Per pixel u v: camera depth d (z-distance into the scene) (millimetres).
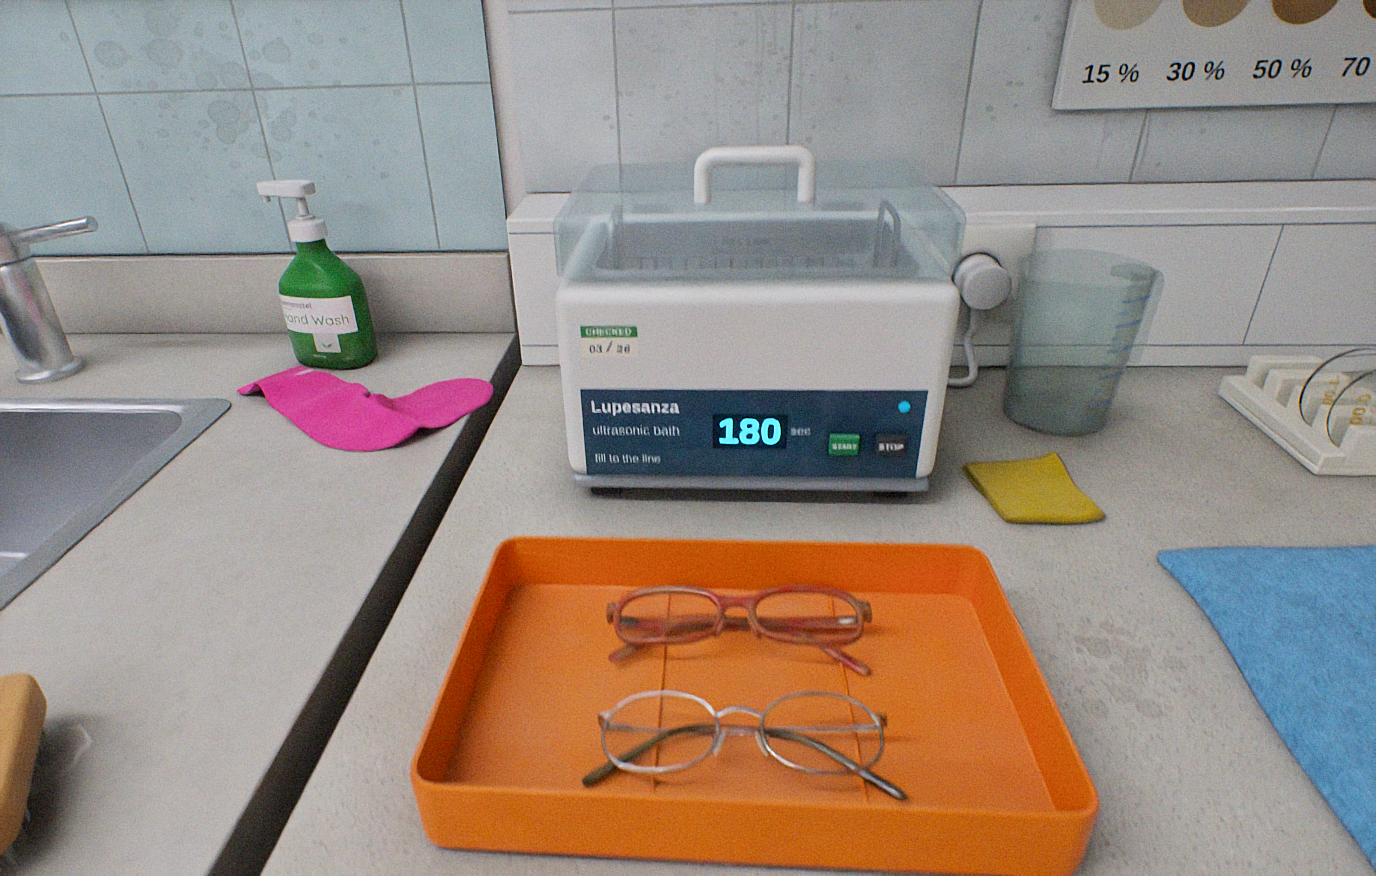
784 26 689
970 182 738
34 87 761
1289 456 579
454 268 804
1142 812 340
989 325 706
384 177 776
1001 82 697
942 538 509
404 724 394
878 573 448
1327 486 545
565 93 728
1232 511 523
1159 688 398
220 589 488
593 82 722
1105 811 341
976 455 594
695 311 481
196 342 839
